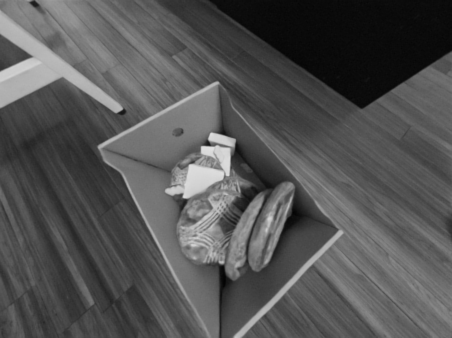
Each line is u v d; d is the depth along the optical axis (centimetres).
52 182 43.8
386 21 35.9
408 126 52.3
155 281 36.3
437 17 30.5
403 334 33.8
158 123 24.5
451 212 42.8
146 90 56.2
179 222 21.9
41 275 36.3
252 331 33.5
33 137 48.5
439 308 35.5
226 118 34.1
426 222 41.8
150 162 33.3
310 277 37.1
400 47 37.0
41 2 72.3
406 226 41.4
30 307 34.3
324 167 46.7
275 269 21.9
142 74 58.2
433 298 36.1
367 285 36.7
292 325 34.0
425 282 37.1
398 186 45.1
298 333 33.6
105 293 35.4
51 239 38.9
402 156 48.4
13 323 33.3
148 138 26.1
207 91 25.6
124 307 34.6
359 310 35.1
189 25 68.4
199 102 26.6
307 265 19.3
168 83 56.9
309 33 50.0
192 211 21.8
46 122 50.4
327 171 46.3
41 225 40.0
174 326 33.6
